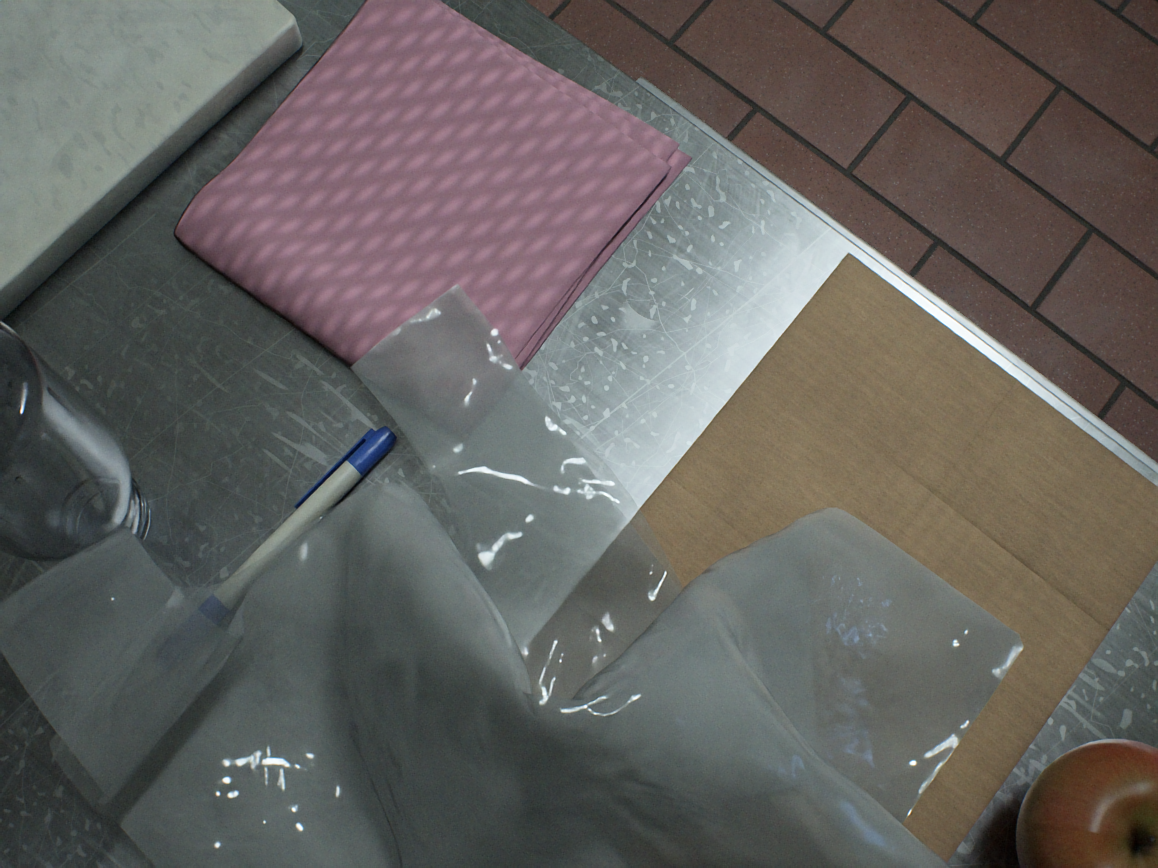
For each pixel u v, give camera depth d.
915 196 1.541
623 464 0.544
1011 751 0.514
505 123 0.573
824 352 0.554
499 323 0.549
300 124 0.571
